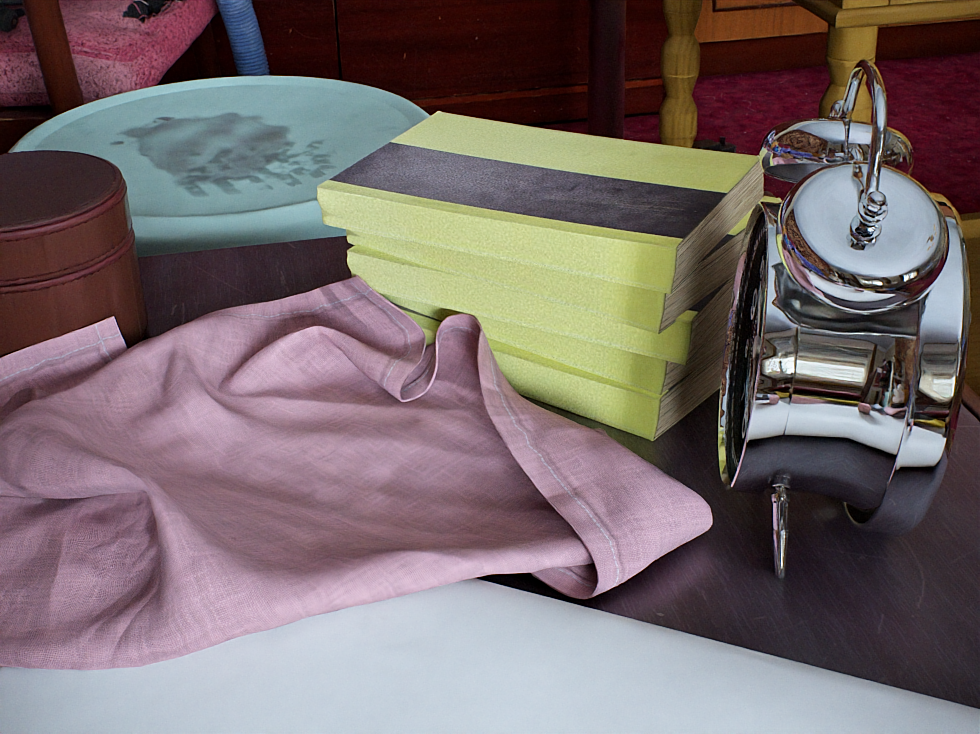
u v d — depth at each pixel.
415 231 0.607
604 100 1.989
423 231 0.605
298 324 0.685
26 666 0.467
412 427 0.601
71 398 0.592
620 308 0.575
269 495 0.559
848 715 0.428
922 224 0.450
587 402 0.610
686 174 0.622
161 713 0.452
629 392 0.595
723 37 2.515
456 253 0.616
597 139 0.666
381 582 0.477
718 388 0.631
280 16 2.216
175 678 0.463
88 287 0.640
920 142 2.272
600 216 0.585
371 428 0.601
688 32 1.437
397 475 0.572
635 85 2.388
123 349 0.655
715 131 2.342
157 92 1.132
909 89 2.503
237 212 0.913
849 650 0.476
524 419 0.565
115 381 0.614
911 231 0.449
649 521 0.512
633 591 0.507
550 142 0.664
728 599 0.501
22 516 0.530
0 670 0.473
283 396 0.632
